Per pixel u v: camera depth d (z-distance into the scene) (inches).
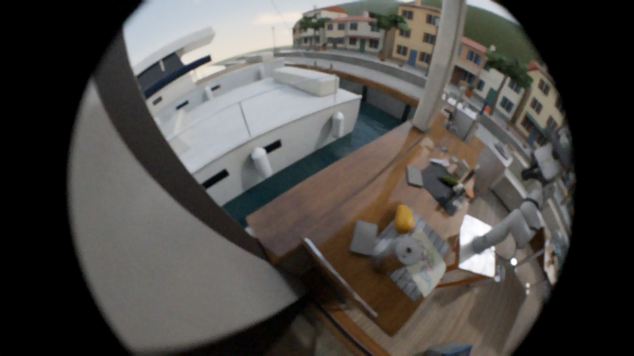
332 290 40.77
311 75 115.62
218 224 9.69
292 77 128.33
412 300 12.88
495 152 38.80
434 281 13.83
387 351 25.73
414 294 13.29
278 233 21.13
